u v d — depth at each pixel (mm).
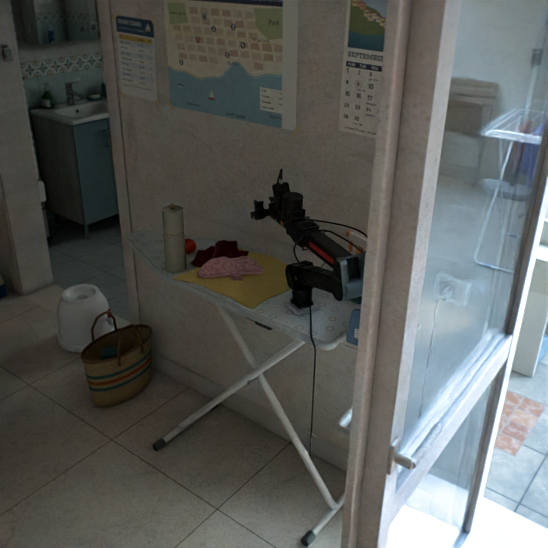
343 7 1873
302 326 1924
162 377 3103
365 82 1910
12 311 3622
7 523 2316
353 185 2074
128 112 2623
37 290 3842
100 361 2754
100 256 4267
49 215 4675
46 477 2516
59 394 2974
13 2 4007
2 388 3005
